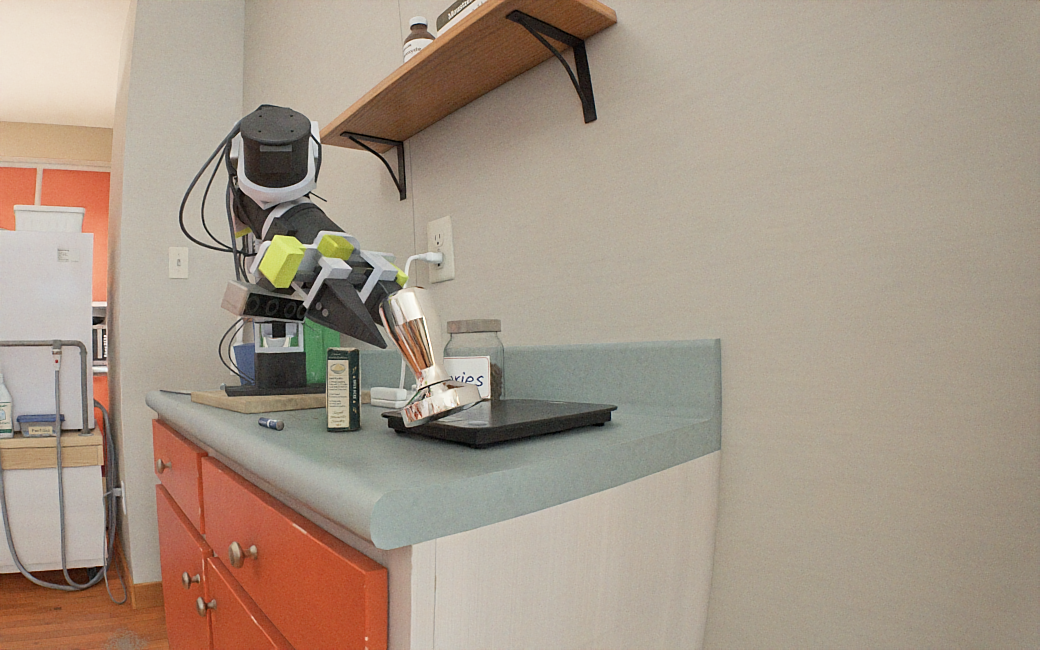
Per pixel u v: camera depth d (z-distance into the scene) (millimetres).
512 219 808
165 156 1930
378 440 512
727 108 489
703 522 487
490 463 386
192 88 1984
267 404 772
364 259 456
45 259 2006
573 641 390
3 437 1801
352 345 1270
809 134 411
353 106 929
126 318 1845
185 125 1967
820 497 403
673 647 464
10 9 2167
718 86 495
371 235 1191
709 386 507
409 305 390
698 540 483
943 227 307
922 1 294
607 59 629
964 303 294
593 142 662
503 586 357
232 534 616
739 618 462
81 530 1898
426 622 327
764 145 456
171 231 1929
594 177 665
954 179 295
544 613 375
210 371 1966
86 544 1901
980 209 278
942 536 297
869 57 347
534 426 469
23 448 1822
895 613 321
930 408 318
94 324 3769
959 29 272
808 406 422
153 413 1867
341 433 563
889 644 320
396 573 339
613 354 625
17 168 3491
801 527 417
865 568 354
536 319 767
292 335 896
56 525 1858
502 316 831
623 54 605
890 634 321
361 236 1231
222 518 655
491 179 847
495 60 732
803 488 420
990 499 266
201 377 1950
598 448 409
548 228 743
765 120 452
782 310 449
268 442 510
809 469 416
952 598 280
